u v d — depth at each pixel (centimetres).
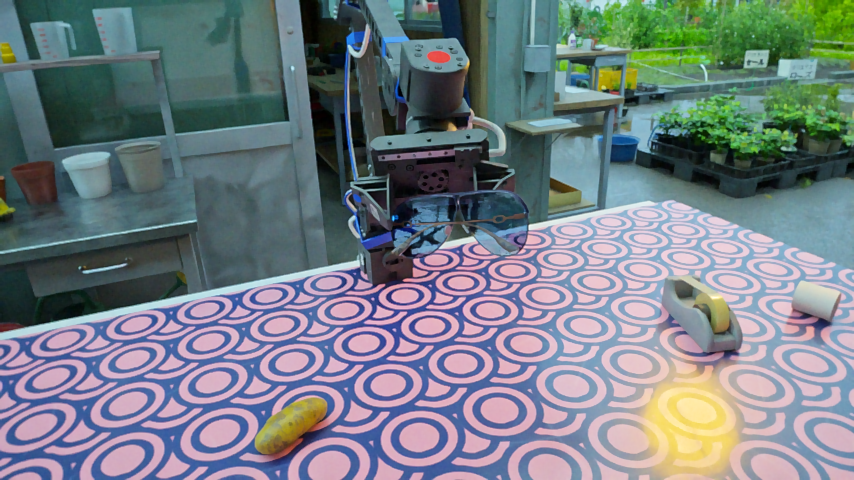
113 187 199.9
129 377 80.1
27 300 217.2
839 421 67.1
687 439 65.6
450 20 317.9
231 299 101.1
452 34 321.2
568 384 76.0
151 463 64.5
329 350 85.3
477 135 52.4
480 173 53.5
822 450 62.9
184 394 76.3
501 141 58.9
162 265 170.3
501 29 256.6
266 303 99.4
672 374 77.2
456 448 65.7
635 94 764.8
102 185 188.6
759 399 71.6
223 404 74.2
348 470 63.0
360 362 82.2
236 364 82.5
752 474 60.2
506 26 257.1
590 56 632.4
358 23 100.5
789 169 421.4
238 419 71.4
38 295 159.0
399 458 64.5
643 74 978.3
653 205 139.9
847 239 329.7
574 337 86.5
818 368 76.9
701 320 81.9
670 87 835.9
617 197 411.5
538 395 74.1
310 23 702.7
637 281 102.8
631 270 107.1
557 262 111.3
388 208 51.4
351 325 91.8
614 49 649.7
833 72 965.8
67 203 184.5
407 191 56.6
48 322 223.3
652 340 85.0
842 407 69.4
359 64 100.1
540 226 130.0
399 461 64.1
